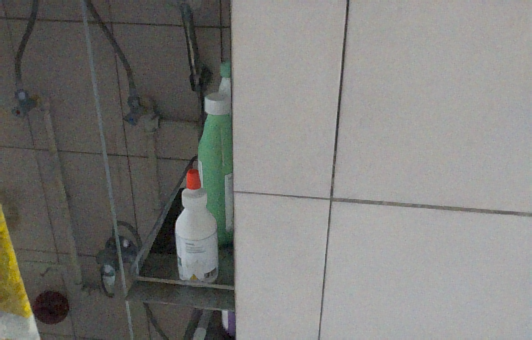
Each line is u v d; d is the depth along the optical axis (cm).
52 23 118.7
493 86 43.3
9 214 146.5
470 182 47.7
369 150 47.5
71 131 131.4
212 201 68.7
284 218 52.1
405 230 50.9
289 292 56.4
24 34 109.2
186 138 128.2
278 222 52.4
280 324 58.8
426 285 53.7
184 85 121.8
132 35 117.7
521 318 54.2
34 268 154.2
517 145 45.5
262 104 46.6
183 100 123.6
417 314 55.6
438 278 53.1
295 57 44.3
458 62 42.8
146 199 138.2
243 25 43.6
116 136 130.5
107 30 106.9
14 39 121.7
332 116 46.3
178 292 63.9
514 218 48.8
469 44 42.0
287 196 50.9
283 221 52.2
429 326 56.2
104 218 143.0
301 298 56.6
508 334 55.4
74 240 144.3
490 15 40.8
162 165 132.7
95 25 117.6
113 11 115.6
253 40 44.0
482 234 50.0
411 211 49.8
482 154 46.3
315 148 48.0
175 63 119.5
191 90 122.1
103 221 143.5
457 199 48.7
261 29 43.5
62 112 129.2
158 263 68.8
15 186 141.7
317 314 57.4
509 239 49.9
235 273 56.2
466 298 53.8
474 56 42.4
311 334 58.9
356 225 51.3
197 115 124.9
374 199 49.8
